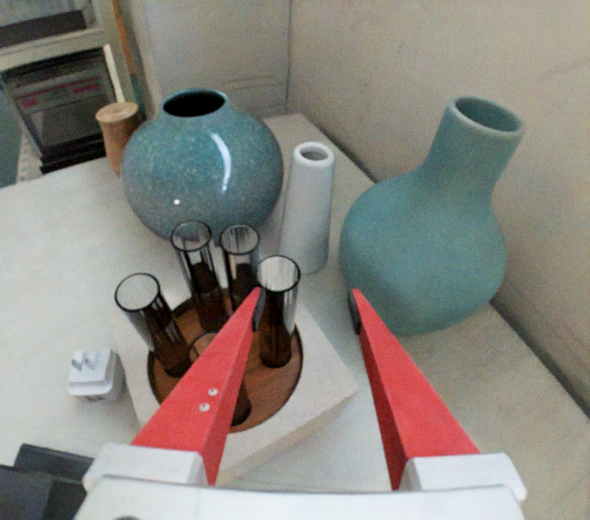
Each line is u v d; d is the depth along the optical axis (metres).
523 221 0.368
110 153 0.464
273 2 0.609
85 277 0.384
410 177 0.278
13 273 0.379
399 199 0.278
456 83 0.382
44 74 1.019
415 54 0.419
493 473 0.060
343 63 0.560
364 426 0.299
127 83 0.804
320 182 0.309
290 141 0.589
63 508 0.168
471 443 0.071
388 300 0.286
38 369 0.309
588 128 0.268
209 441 0.076
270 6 0.613
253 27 0.630
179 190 0.318
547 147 0.312
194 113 0.428
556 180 0.315
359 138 0.600
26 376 0.303
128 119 0.434
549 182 0.323
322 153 0.318
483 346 0.357
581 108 0.268
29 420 0.277
